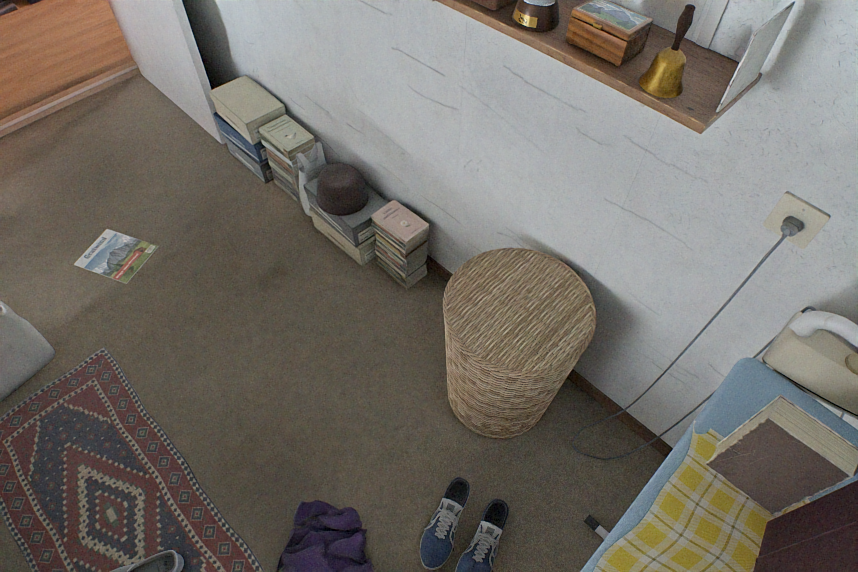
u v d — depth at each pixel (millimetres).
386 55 1576
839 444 659
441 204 1837
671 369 1463
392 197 2062
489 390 1425
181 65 2351
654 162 1124
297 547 1466
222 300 2045
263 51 2136
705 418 880
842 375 875
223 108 2251
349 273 2133
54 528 1532
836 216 906
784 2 778
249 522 1571
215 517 1567
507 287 1437
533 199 1477
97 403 1775
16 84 2908
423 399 1819
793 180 927
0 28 3300
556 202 1417
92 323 1972
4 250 2177
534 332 1358
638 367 1565
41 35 3233
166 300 2040
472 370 1391
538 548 1544
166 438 1707
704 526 777
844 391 881
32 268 2122
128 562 1488
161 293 2059
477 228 1762
